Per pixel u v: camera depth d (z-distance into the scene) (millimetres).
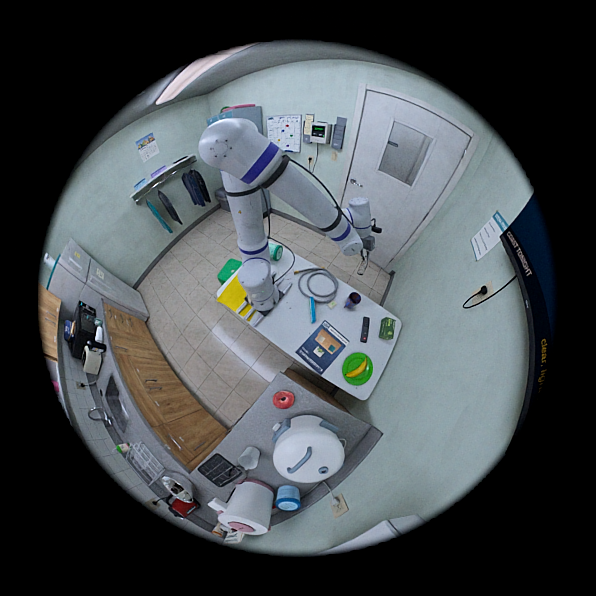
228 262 1428
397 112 372
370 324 895
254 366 1439
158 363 1114
